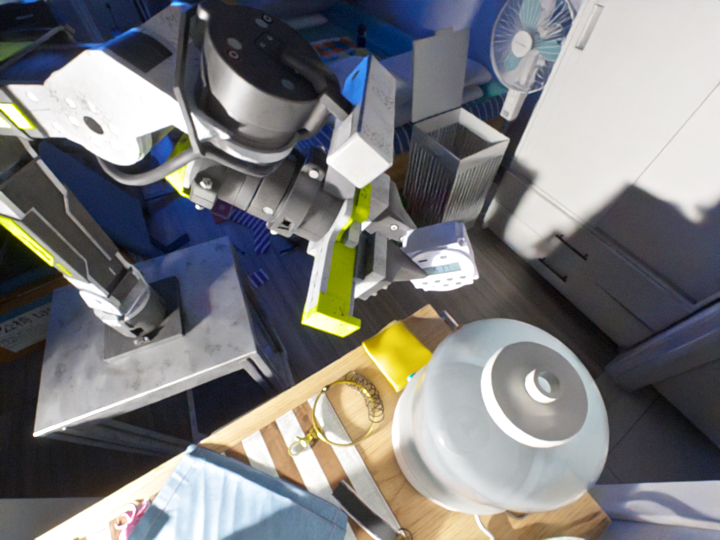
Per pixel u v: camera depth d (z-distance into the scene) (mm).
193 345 583
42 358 1339
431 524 417
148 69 177
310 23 2248
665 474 1111
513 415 227
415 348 549
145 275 671
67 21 3165
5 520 464
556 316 1489
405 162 1616
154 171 180
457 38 1269
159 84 146
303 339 1414
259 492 430
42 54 206
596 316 1388
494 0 1685
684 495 366
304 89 155
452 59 1317
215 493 429
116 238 1252
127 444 669
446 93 1409
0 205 306
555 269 1474
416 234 280
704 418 1123
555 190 1321
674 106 875
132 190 1969
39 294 1193
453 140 1649
